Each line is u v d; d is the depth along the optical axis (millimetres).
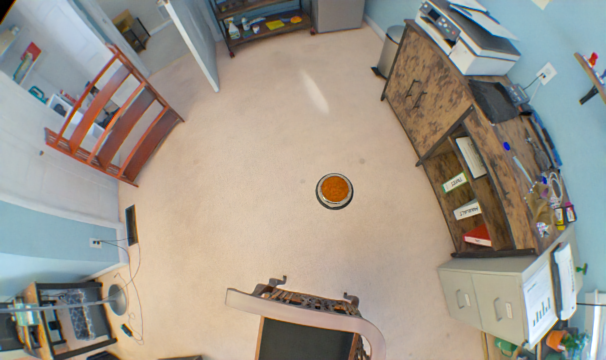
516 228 672
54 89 786
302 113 1474
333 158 1402
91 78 947
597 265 430
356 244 1295
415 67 943
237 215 1332
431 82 887
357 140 1428
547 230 561
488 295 773
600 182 384
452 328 1176
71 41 492
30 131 397
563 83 418
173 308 1208
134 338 1141
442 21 594
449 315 1195
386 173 1381
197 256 1281
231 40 1512
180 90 1566
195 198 1357
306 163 1396
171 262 1271
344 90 1517
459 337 1160
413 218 1323
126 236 1304
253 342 1177
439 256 1274
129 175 1325
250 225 1320
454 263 1148
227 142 1436
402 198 1349
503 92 636
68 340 1046
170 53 1715
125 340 1131
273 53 1620
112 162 1326
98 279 1225
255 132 1447
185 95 1548
